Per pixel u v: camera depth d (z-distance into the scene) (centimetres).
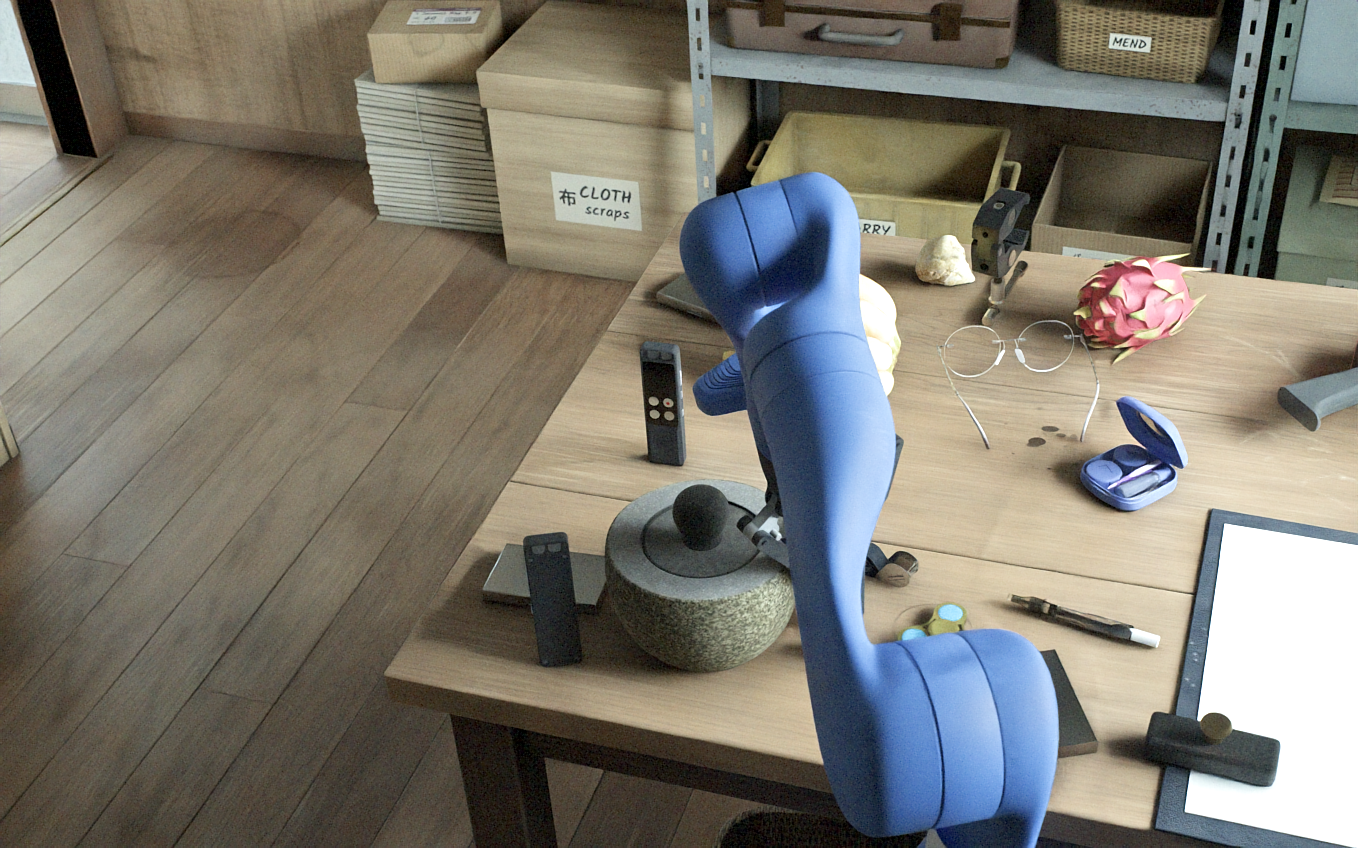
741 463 148.7
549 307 306.6
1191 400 153.2
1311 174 277.4
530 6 322.1
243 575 250.2
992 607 132.3
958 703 77.9
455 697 128.4
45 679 234.3
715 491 123.5
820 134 310.9
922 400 155.1
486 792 139.2
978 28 258.9
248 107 357.2
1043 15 278.4
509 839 142.2
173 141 368.5
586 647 130.8
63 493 268.3
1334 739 119.3
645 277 174.8
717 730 123.1
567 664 129.4
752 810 174.9
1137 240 272.7
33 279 323.0
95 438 280.0
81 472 272.5
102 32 357.2
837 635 80.5
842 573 82.9
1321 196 268.8
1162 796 115.9
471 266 319.5
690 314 168.4
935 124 303.7
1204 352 159.3
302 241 330.2
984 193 308.7
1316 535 137.1
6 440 274.1
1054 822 116.5
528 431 276.1
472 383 288.0
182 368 295.8
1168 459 143.9
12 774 220.2
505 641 131.7
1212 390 154.3
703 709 124.9
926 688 78.2
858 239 96.6
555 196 306.5
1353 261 262.4
